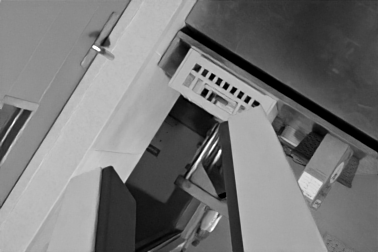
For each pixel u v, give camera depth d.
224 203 3.780
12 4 1.399
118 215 0.126
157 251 5.657
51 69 1.768
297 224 0.101
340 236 7.917
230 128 0.125
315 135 2.458
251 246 0.101
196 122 8.188
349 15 2.097
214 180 4.582
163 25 1.991
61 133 2.011
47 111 1.910
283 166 0.111
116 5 1.922
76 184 0.132
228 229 8.075
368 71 2.081
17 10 1.431
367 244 7.876
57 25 1.649
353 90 2.084
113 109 1.996
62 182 2.002
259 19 2.130
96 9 1.809
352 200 7.922
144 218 8.201
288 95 2.379
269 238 0.101
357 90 2.082
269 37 2.123
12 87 1.621
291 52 2.112
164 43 2.109
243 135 0.122
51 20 1.603
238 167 0.116
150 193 8.209
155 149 8.226
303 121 2.342
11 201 2.005
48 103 1.883
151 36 1.994
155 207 8.192
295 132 3.035
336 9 2.103
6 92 1.607
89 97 2.006
